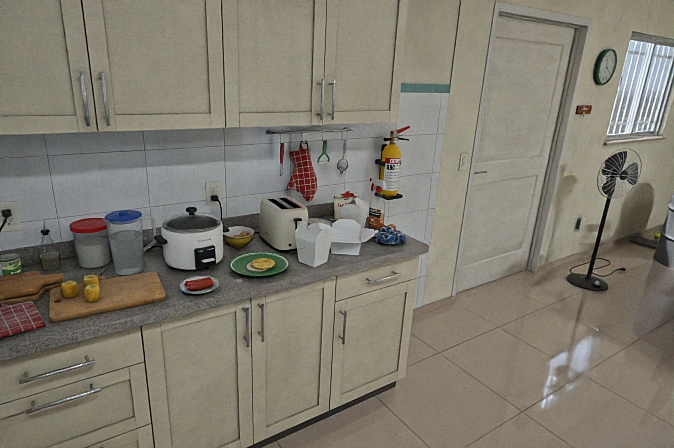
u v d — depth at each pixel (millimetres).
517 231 3885
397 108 2194
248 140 2154
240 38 1678
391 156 2545
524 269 4138
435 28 2599
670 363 2880
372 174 2655
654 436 2278
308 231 1854
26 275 1597
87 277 1552
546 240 4040
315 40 1842
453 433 2234
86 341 1429
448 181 3053
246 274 1757
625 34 3747
